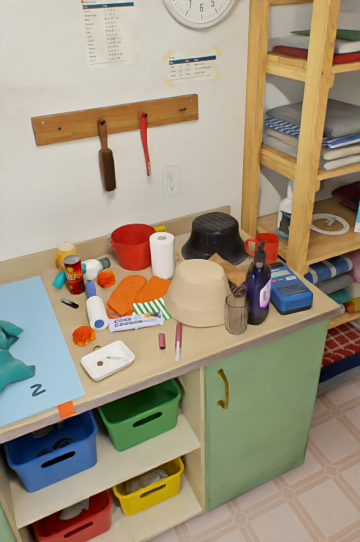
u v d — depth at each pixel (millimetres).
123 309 1335
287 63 1426
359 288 1854
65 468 1325
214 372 1271
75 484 1343
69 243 1589
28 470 1253
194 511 1632
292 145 1562
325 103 1308
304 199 1456
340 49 1257
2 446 1419
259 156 1686
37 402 1071
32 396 1087
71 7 1255
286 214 1687
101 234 1627
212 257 1536
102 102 1412
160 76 1453
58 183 1472
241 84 1590
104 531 1569
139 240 1639
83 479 1355
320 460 1900
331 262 1751
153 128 1525
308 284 1442
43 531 1542
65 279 1450
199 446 1450
